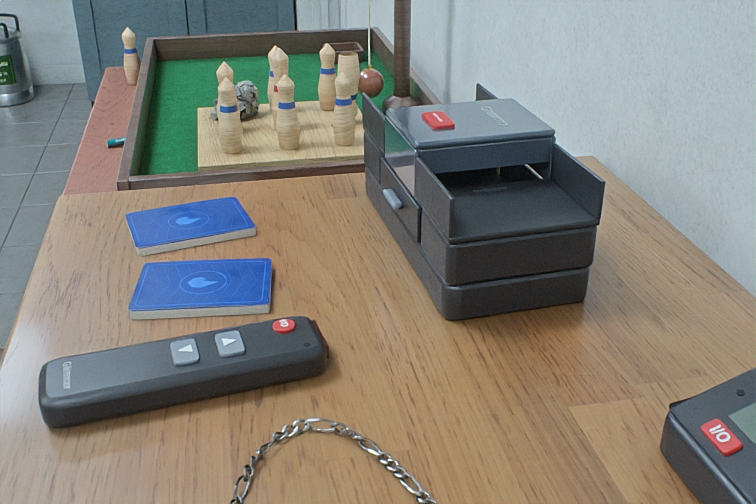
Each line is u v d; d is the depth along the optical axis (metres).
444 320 0.531
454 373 0.482
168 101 1.362
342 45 1.611
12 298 2.305
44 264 0.597
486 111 0.600
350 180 0.732
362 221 0.659
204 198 0.699
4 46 3.684
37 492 0.398
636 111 0.720
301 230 0.645
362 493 0.397
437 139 0.550
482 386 0.471
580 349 0.503
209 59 1.590
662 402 0.458
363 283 0.573
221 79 1.133
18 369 0.485
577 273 0.537
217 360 0.460
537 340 0.511
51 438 0.432
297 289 0.566
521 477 0.407
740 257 0.591
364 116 0.672
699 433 0.396
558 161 0.564
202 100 1.366
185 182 0.978
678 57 0.646
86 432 0.436
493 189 0.563
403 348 0.504
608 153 0.780
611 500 0.393
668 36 0.658
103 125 1.311
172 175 0.976
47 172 3.109
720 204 0.609
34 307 0.546
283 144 1.110
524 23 0.962
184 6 3.485
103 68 3.543
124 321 0.531
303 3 3.409
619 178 0.763
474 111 0.600
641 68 0.705
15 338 0.514
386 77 1.482
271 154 1.101
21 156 3.249
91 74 3.537
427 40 1.412
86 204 0.688
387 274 0.584
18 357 0.496
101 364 0.457
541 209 0.536
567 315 0.537
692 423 0.402
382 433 0.435
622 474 0.408
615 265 0.595
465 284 0.520
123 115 1.354
